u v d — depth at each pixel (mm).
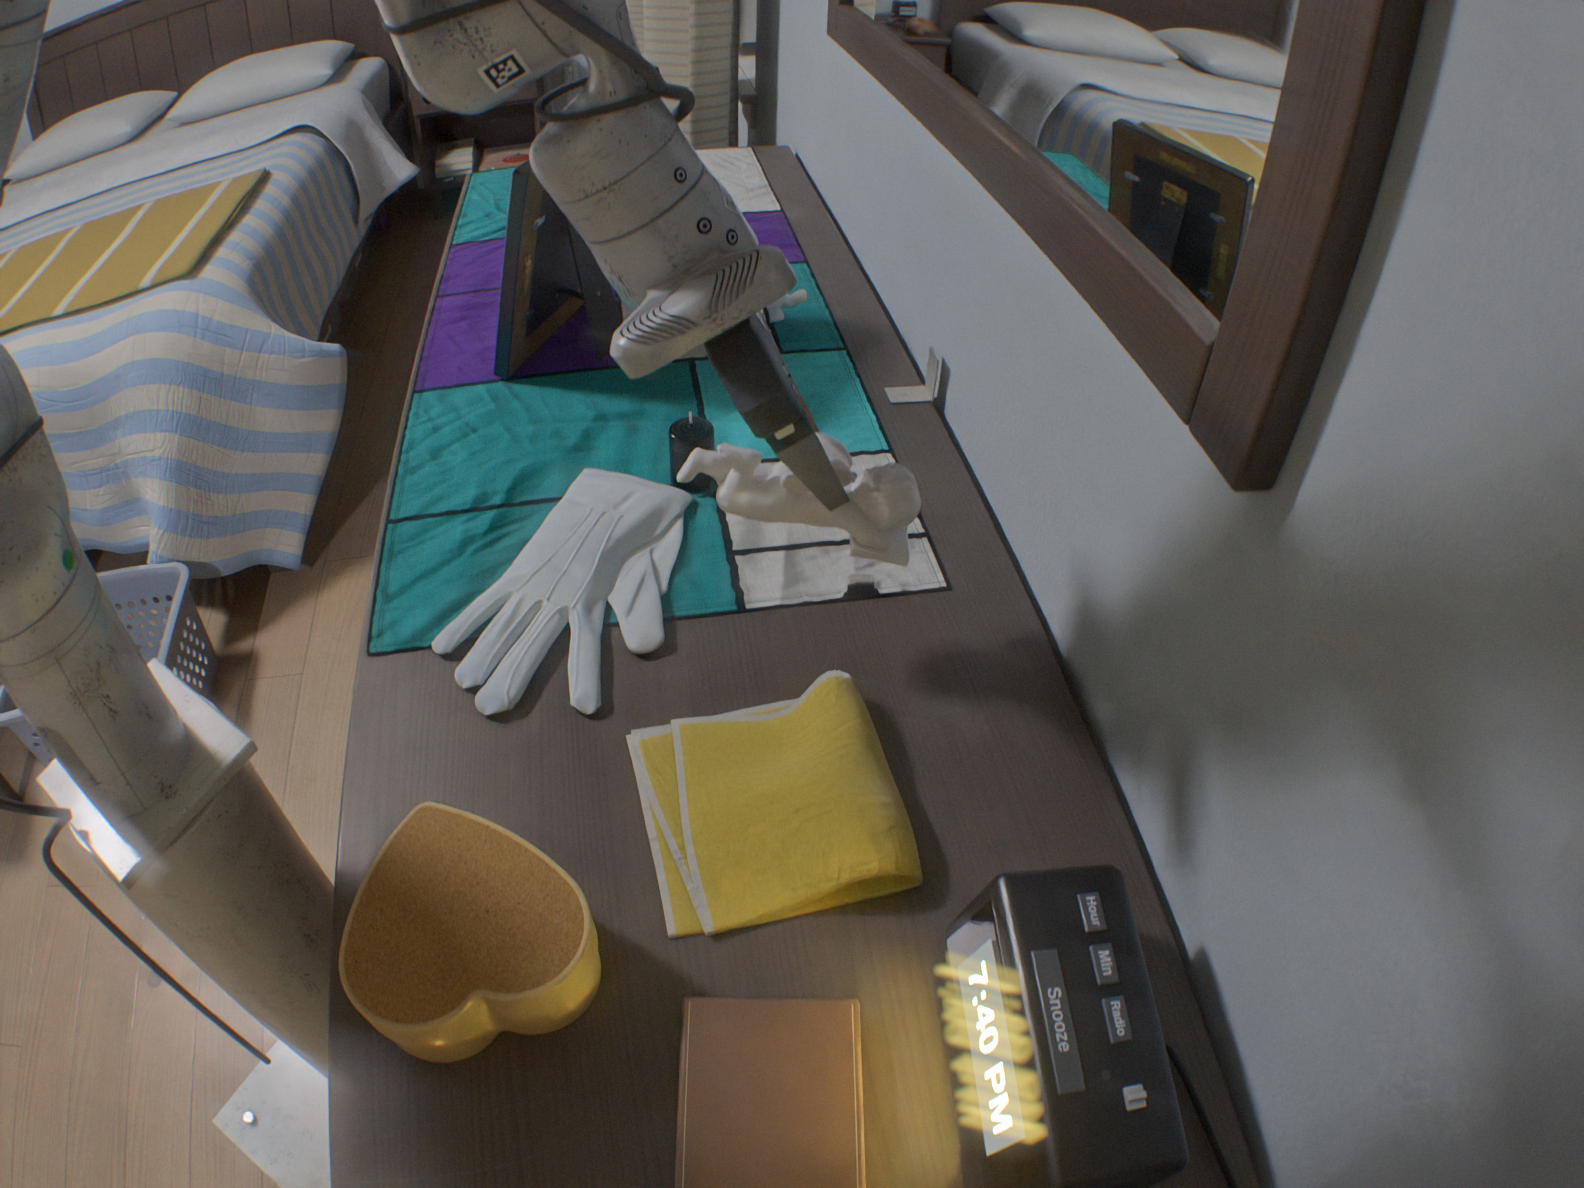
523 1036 466
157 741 520
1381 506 330
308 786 1505
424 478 766
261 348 1518
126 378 1388
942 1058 466
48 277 1540
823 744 566
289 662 1686
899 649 655
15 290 1521
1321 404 358
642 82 379
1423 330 286
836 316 956
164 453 1461
